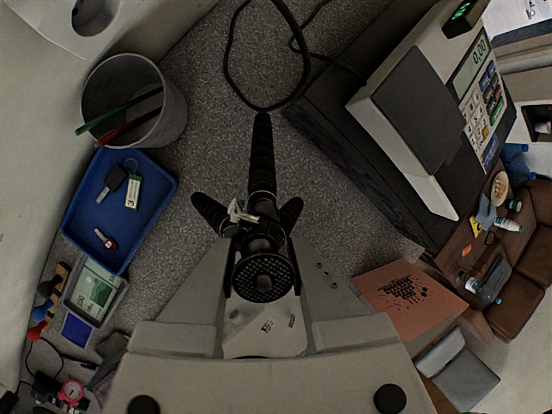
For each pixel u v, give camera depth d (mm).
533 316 1170
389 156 265
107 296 344
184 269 362
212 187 340
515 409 841
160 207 308
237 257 357
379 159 273
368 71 244
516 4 1243
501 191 1056
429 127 204
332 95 245
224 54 291
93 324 341
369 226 403
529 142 842
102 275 334
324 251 398
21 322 295
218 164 333
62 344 354
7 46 76
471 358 1306
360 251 413
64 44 90
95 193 304
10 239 188
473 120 232
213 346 54
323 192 372
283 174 354
